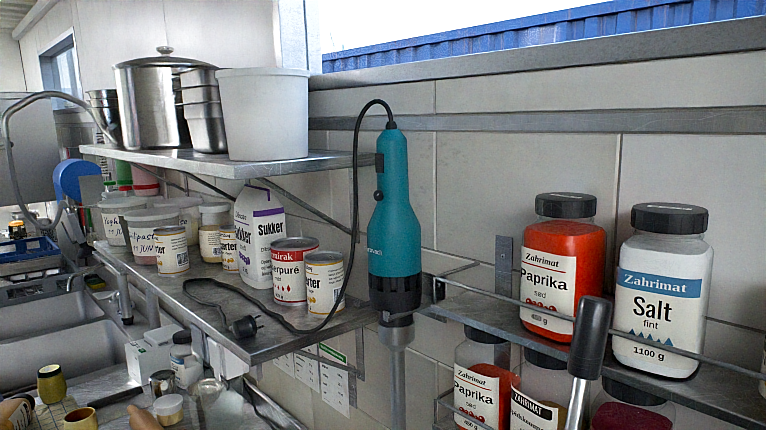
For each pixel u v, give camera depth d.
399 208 0.792
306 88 0.853
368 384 1.074
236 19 1.266
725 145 0.521
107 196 1.950
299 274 1.011
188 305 1.038
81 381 1.717
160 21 1.657
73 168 2.354
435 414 0.769
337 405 1.175
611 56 0.590
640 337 0.514
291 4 1.127
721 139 0.523
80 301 2.671
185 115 1.043
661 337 0.507
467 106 0.764
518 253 0.735
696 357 0.475
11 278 2.764
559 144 0.660
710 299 0.554
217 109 0.966
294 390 1.337
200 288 1.140
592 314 0.434
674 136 0.556
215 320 0.957
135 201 1.541
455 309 0.714
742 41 0.495
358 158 0.904
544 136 0.675
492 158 0.744
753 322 0.527
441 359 0.892
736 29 0.497
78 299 2.667
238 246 1.158
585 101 0.625
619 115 0.597
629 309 0.522
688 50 0.530
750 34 0.489
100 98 1.404
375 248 0.799
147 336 1.704
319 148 1.078
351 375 1.115
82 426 1.296
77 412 1.345
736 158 0.516
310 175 1.120
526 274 0.617
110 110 1.399
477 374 0.701
